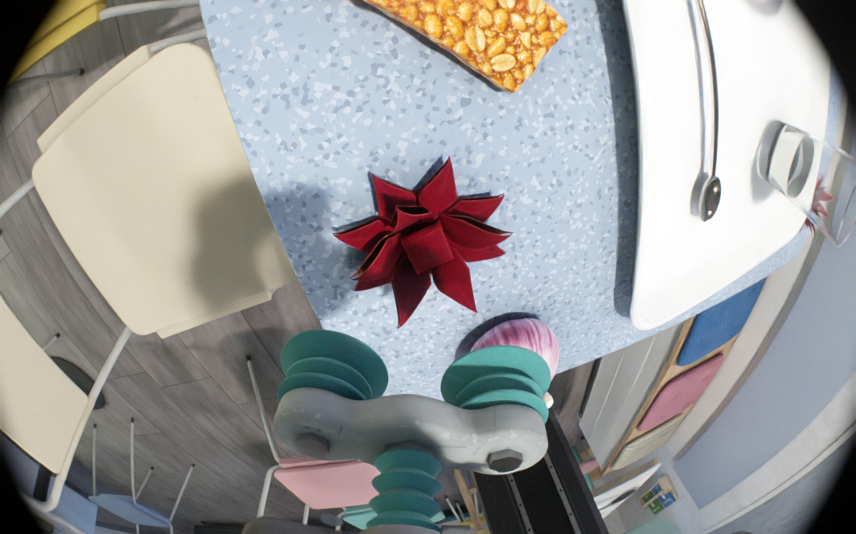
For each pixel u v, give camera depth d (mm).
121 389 1194
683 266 242
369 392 96
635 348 1260
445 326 226
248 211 434
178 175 379
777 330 869
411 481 70
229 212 428
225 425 1452
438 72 136
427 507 67
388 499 66
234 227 442
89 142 306
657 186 190
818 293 637
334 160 151
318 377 85
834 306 569
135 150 339
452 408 84
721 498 1194
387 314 210
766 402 907
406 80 136
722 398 1219
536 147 165
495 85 143
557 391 1802
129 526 2614
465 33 115
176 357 1148
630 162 179
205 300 498
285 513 2296
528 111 153
